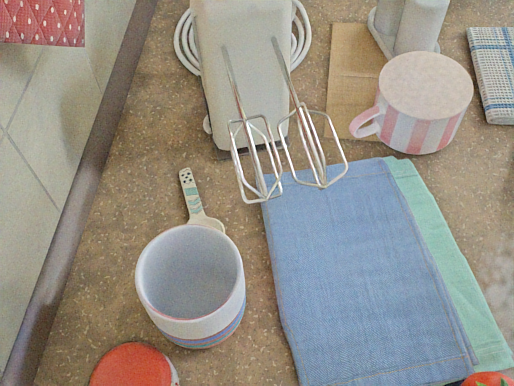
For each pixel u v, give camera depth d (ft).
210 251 1.547
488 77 2.038
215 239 1.465
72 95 1.755
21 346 1.540
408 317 1.574
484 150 1.928
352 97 2.053
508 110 1.953
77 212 1.792
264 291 1.675
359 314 1.584
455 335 1.543
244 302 1.512
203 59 1.548
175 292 1.639
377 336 1.549
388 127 1.863
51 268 1.668
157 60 2.198
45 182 1.627
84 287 1.698
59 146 1.696
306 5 2.345
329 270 1.656
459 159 1.911
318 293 1.619
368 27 2.208
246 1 1.413
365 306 1.596
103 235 1.790
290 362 1.562
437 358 1.512
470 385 1.400
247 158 1.936
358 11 2.316
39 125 1.563
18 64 1.428
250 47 1.518
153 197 1.862
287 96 1.740
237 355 1.576
